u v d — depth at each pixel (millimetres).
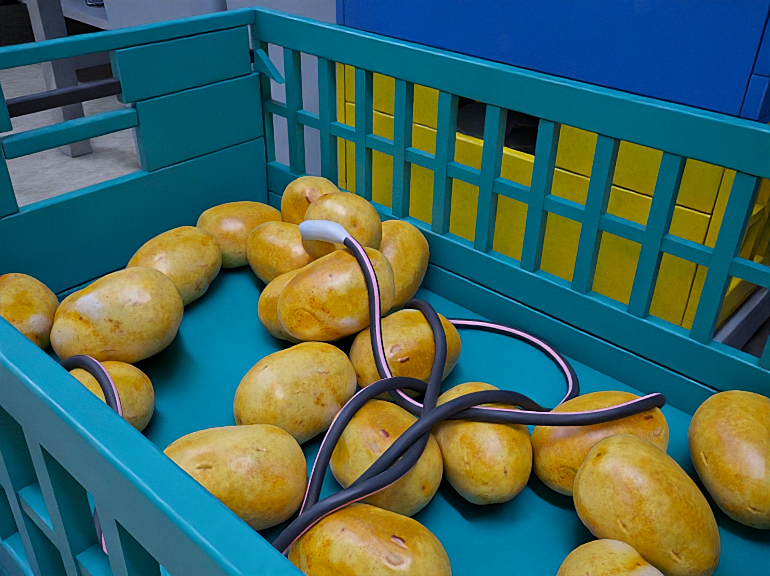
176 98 650
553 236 645
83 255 639
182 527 179
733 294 640
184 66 645
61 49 563
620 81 552
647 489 375
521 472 421
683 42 512
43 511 289
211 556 172
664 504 374
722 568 421
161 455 198
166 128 654
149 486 189
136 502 194
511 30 597
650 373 539
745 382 492
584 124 499
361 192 677
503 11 596
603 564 355
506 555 424
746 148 435
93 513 417
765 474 418
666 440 446
